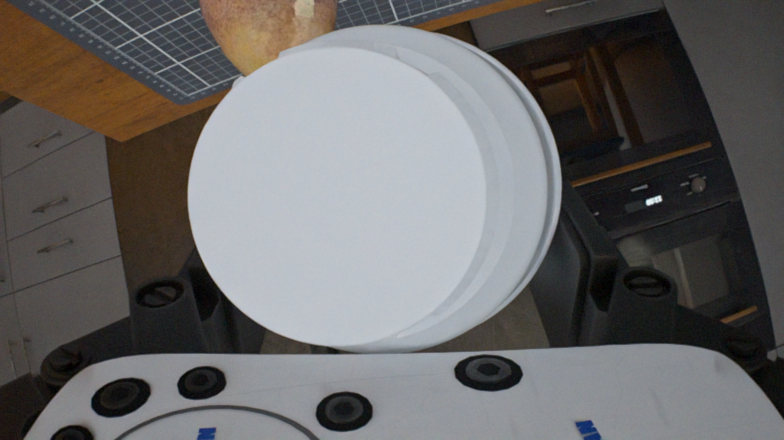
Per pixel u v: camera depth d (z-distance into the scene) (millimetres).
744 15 1439
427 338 74
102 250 1710
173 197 1629
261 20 240
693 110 1441
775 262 1349
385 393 63
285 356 71
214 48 363
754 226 1373
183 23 321
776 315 1330
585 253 104
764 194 1377
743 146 1403
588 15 1522
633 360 67
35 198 1790
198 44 351
